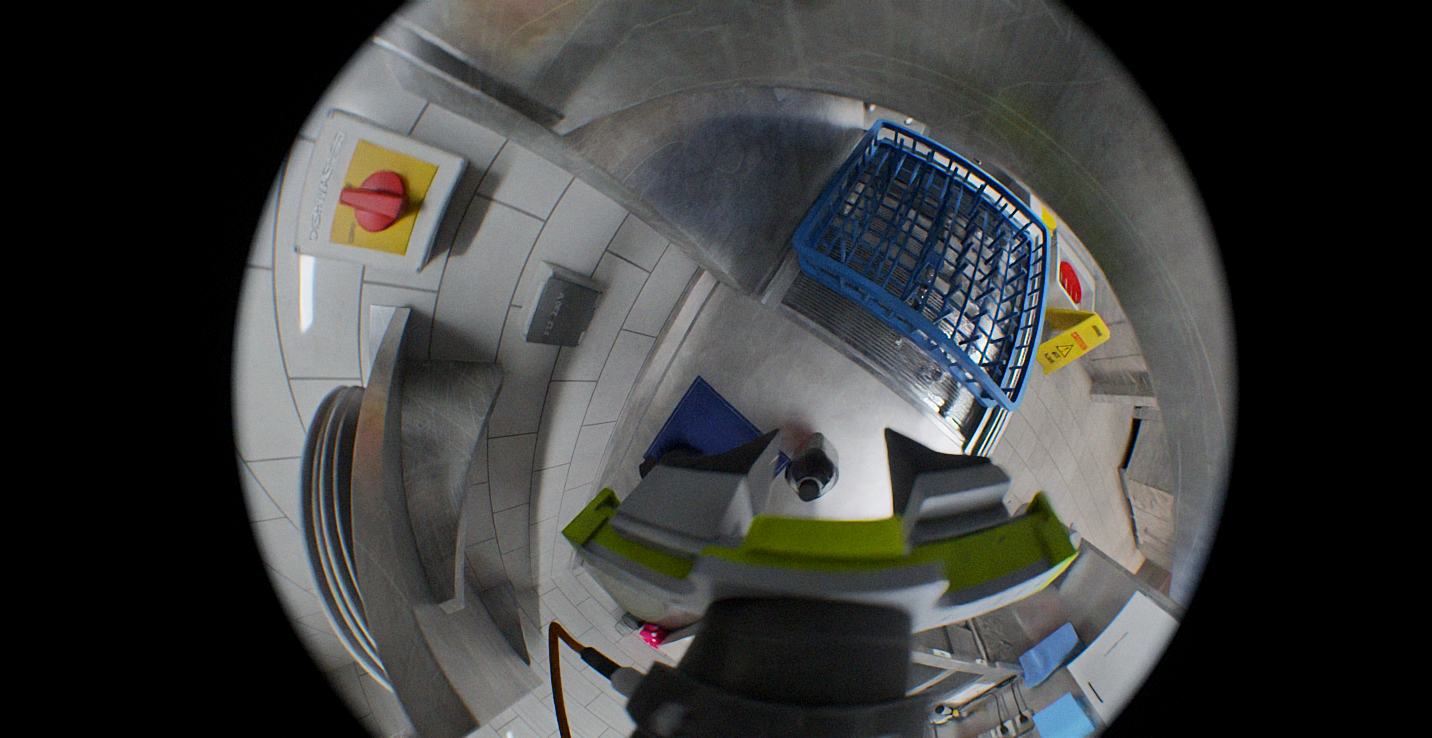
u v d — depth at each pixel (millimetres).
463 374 162
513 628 244
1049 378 676
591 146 113
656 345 508
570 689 217
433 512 56
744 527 84
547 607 477
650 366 514
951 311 286
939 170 303
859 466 428
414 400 85
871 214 392
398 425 54
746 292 499
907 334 377
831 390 449
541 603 474
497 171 93
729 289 517
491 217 123
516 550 384
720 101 149
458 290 132
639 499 79
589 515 83
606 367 425
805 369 465
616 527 70
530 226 172
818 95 207
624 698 287
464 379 159
